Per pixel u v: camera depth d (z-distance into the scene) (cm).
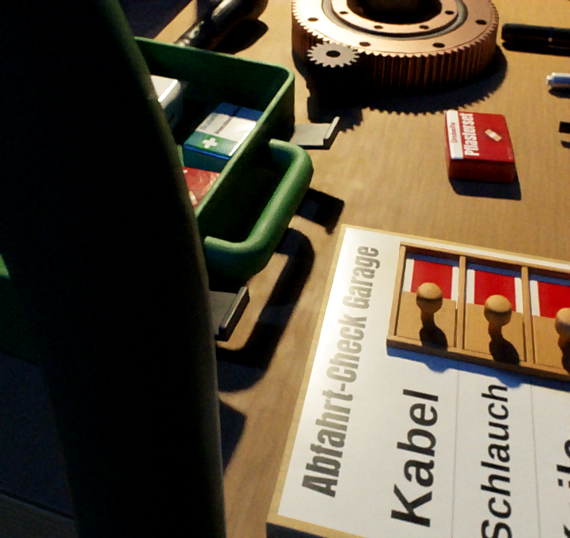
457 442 34.7
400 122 60.0
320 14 68.8
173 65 58.8
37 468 34.8
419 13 74.4
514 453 34.3
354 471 33.5
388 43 63.7
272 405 37.6
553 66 67.8
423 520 31.6
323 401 36.6
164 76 59.6
